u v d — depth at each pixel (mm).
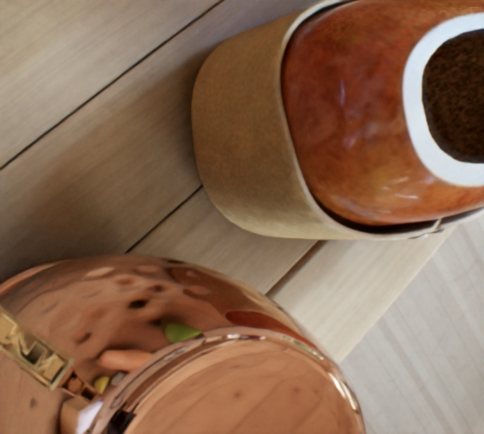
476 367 1553
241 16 261
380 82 181
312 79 192
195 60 251
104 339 143
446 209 195
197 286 159
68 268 180
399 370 1443
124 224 234
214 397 137
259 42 218
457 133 263
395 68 181
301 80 195
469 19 194
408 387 1452
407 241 288
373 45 186
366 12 196
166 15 248
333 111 187
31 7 226
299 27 210
